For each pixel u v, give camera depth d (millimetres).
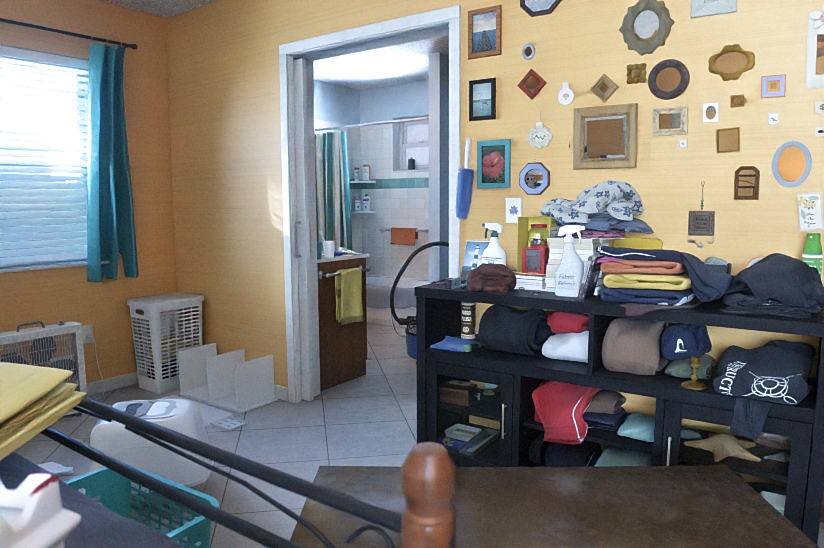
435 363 2501
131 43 3830
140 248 3992
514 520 1432
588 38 2419
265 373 3613
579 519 1432
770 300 1820
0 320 3298
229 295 3908
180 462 2315
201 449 952
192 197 4036
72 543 954
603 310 2058
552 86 2528
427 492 674
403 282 6581
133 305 3785
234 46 3649
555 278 2249
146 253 4031
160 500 2008
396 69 5720
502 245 2740
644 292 2007
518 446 2314
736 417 1838
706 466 1707
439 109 5122
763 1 2048
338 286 3876
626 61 2343
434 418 2532
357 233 6880
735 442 2000
